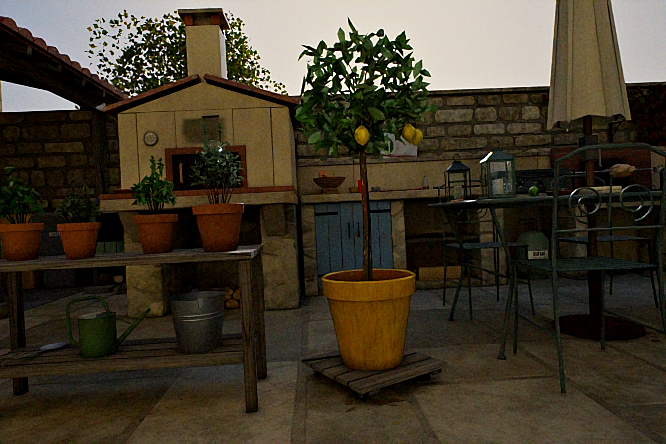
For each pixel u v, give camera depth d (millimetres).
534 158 4646
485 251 4020
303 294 4053
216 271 4368
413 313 3091
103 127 5671
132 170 3383
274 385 1900
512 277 2128
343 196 3908
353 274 2086
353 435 1439
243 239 4377
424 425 1490
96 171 5613
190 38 3494
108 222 5441
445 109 5957
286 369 2091
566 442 1335
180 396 1832
